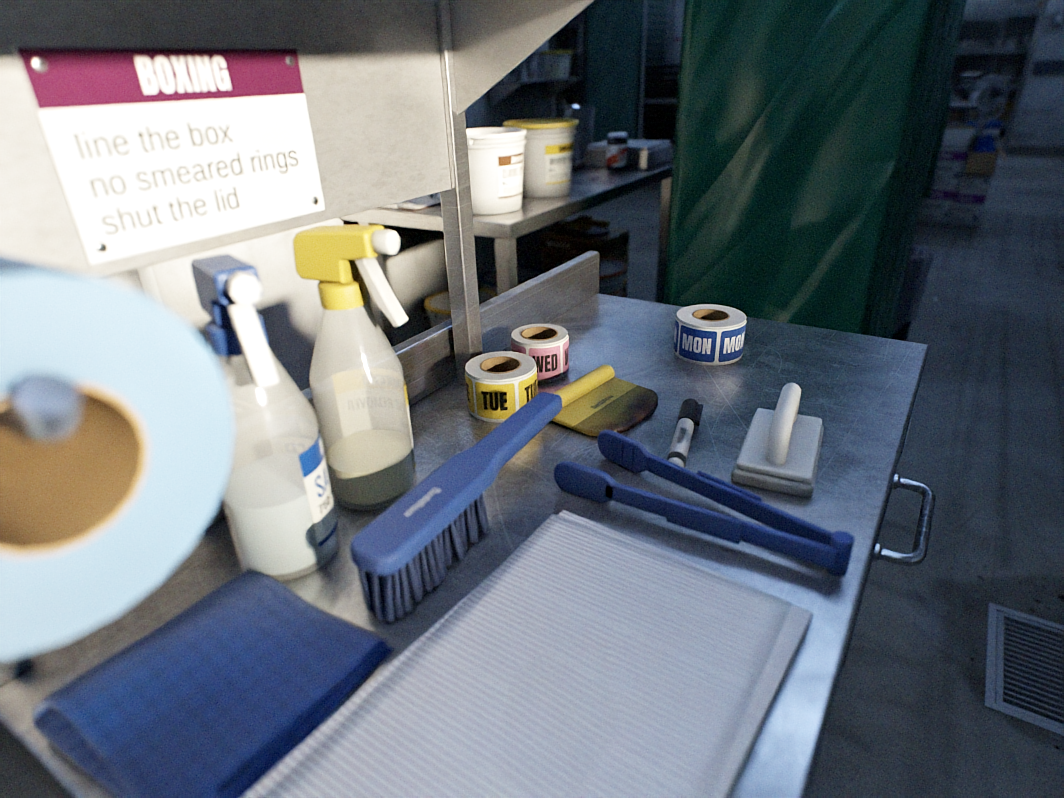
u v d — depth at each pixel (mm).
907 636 1513
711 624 434
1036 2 8648
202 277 421
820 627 446
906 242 1957
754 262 1772
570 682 397
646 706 381
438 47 633
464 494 501
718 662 407
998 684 1396
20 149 378
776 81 1568
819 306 1731
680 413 688
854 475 603
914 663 1447
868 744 1283
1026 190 5980
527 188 1883
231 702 398
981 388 2589
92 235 416
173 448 254
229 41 464
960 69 9305
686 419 670
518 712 380
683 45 1680
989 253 4245
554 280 966
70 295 213
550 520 538
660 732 366
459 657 417
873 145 1522
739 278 1809
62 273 214
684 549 520
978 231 4752
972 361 2812
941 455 2176
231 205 488
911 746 1277
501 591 467
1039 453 2168
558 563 491
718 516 514
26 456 277
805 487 569
